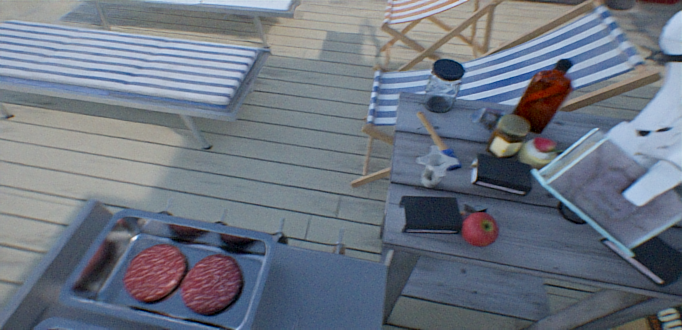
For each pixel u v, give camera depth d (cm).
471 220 65.2
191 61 190.8
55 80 181.3
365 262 62.8
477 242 64.4
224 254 63.6
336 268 62.0
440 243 68.5
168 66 187.4
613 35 118.1
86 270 56.1
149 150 193.9
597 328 92.0
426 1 198.8
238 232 59.7
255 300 52.2
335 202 171.8
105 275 59.8
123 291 59.1
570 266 65.5
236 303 57.8
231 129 205.4
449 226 66.9
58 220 164.3
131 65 188.0
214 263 60.6
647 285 63.2
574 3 308.9
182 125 207.5
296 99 223.9
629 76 242.1
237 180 180.5
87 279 56.4
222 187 177.4
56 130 204.0
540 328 112.3
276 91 229.1
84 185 177.8
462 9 306.4
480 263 67.2
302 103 221.3
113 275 60.8
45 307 57.0
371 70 245.4
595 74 114.4
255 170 184.8
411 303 139.9
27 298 53.6
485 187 77.7
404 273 87.6
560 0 309.2
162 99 175.8
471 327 134.1
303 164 187.8
